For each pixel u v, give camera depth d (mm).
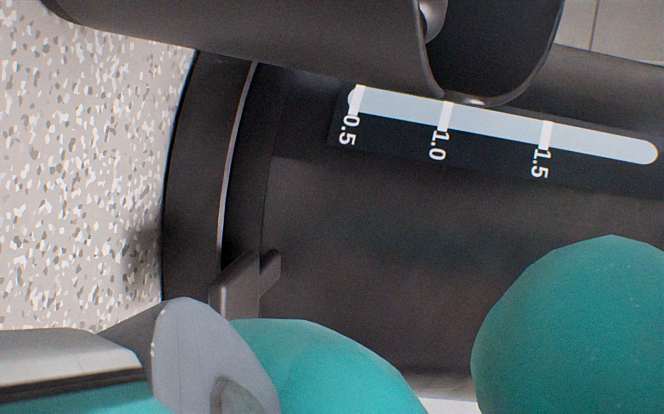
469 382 353
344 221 332
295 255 338
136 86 309
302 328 61
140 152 318
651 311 68
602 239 77
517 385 72
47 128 266
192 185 333
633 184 316
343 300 340
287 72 348
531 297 74
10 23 243
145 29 247
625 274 72
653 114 329
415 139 330
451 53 272
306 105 341
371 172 331
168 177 335
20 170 256
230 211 342
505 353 73
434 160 327
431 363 348
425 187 327
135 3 234
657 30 839
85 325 301
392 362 352
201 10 227
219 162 330
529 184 322
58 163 273
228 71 338
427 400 702
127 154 310
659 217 313
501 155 325
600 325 69
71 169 280
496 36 277
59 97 269
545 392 70
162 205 339
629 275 72
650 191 315
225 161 329
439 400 701
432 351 343
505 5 283
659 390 65
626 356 67
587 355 69
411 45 210
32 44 253
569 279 73
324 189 333
